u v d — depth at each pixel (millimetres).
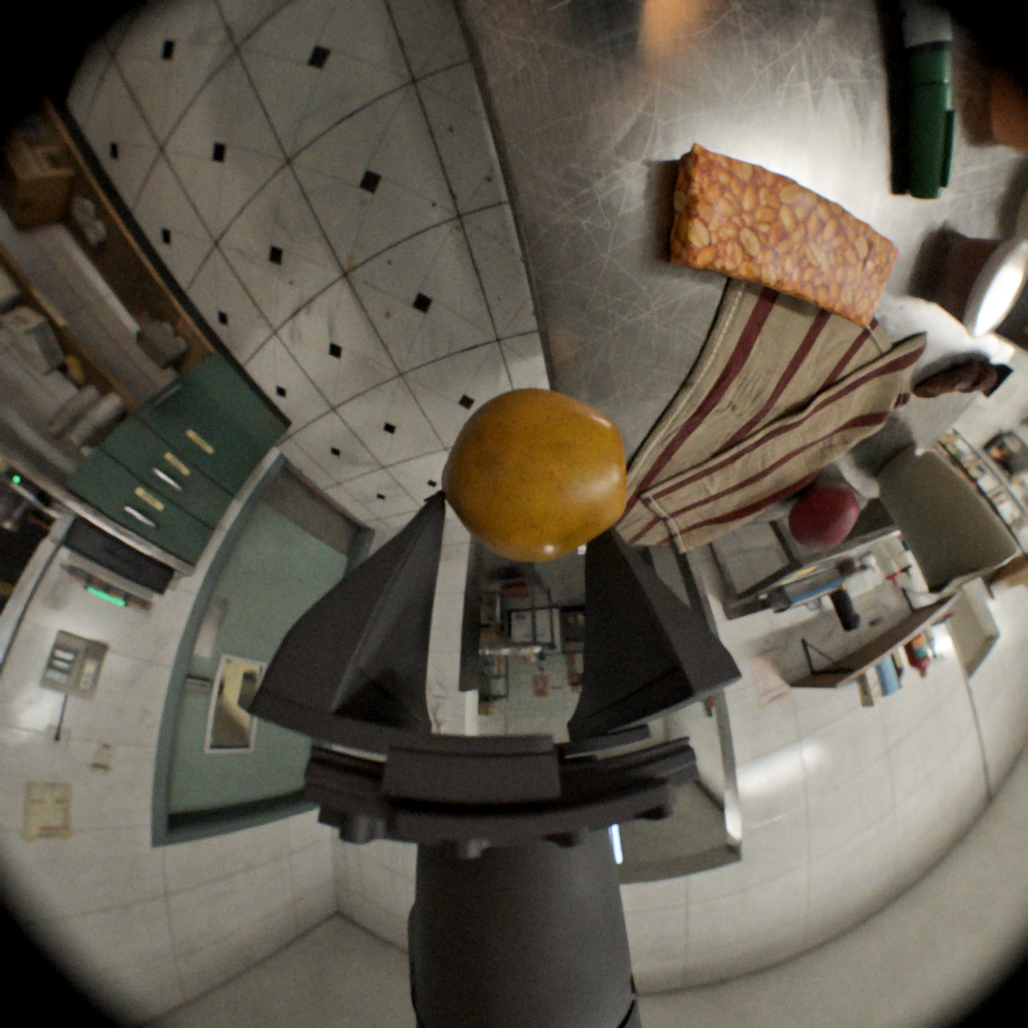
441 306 630
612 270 65
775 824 347
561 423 60
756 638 869
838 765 366
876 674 410
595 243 56
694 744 2004
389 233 390
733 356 87
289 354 618
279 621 962
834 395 88
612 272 65
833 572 671
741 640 890
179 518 355
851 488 160
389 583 51
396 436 1091
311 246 336
